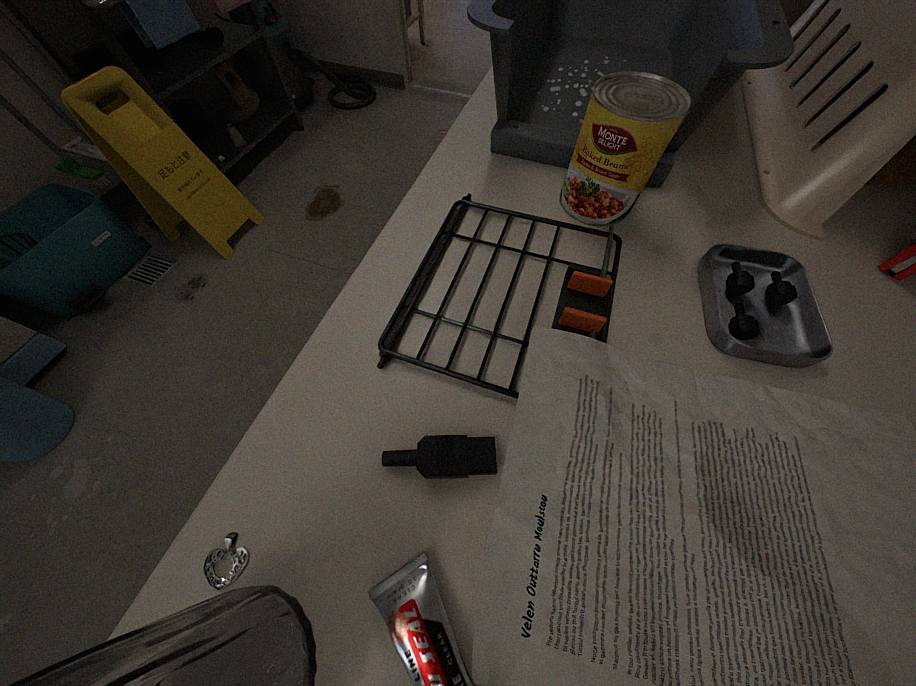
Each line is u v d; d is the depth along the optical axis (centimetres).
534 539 19.7
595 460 21.5
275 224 146.8
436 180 36.6
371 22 182.2
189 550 19.5
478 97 45.5
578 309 27.5
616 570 18.9
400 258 30.9
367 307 28.1
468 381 23.9
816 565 19.0
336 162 169.3
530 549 19.5
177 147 114.8
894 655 17.1
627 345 26.3
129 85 101.3
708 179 36.6
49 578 83.5
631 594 18.4
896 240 31.9
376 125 186.3
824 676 16.7
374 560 19.3
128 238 130.5
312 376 25.0
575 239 32.1
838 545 19.5
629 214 33.8
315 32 196.6
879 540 19.6
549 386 23.4
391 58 194.1
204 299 126.7
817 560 19.2
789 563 19.1
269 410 23.7
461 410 23.7
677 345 26.2
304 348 26.2
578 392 23.1
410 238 32.2
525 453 21.9
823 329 24.8
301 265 134.9
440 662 15.8
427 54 230.9
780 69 42.6
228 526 20.1
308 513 20.5
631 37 51.8
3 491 93.4
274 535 19.9
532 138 36.0
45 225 125.1
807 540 19.6
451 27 254.0
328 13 185.8
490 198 35.1
